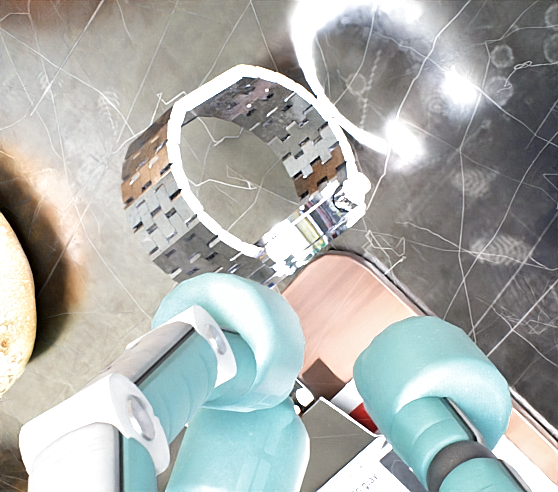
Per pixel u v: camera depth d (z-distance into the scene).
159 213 0.343
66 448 0.194
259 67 0.375
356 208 0.356
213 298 0.273
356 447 0.414
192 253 0.343
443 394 0.276
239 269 0.346
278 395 0.284
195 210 0.337
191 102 0.353
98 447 0.192
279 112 0.385
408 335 0.286
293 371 0.282
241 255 0.341
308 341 0.416
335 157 0.382
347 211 0.353
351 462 0.419
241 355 0.262
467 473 0.252
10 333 0.446
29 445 0.201
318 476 0.425
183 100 0.352
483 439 0.265
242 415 0.287
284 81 0.379
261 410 0.288
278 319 0.274
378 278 0.396
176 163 0.341
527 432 0.395
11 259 0.441
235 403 0.272
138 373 0.215
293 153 0.391
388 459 0.420
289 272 0.349
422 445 0.265
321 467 0.423
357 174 0.375
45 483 0.191
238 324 0.270
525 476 0.400
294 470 0.288
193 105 0.353
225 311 0.272
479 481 0.249
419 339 0.284
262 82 0.376
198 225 0.338
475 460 0.254
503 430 0.283
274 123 0.388
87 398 0.200
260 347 0.269
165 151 0.342
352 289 0.401
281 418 0.288
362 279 0.398
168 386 0.220
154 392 0.214
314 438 0.417
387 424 0.279
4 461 0.502
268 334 0.269
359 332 0.406
